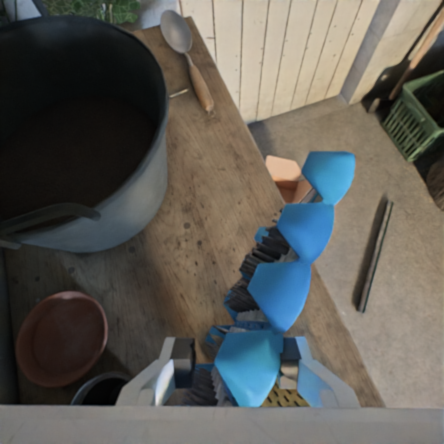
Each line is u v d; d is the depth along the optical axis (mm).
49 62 532
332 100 1729
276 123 1685
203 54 732
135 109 572
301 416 98
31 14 792
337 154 173
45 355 492
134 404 113
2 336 497
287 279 149
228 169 613
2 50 492
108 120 562
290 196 1517
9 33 484
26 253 565
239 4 1047
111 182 513
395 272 1365
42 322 511
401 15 1249
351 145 1616
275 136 1656
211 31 1100
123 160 528
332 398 112
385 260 1387
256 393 132
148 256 554
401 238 1421
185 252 554
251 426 95
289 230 157
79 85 576
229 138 641
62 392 478
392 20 1256
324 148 1616
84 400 414
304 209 161
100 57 522
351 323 1295
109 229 460
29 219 296
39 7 467
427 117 1340
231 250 552
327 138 1638
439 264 1371
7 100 540
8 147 551
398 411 99
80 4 585
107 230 460
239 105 1519
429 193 1495
